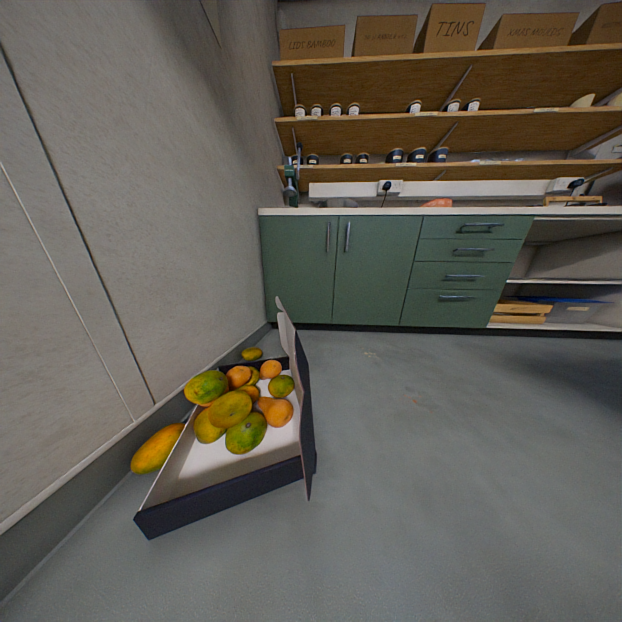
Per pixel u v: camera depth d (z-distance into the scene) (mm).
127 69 239
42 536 180
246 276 643
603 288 902
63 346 190
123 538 196
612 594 166
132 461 244
